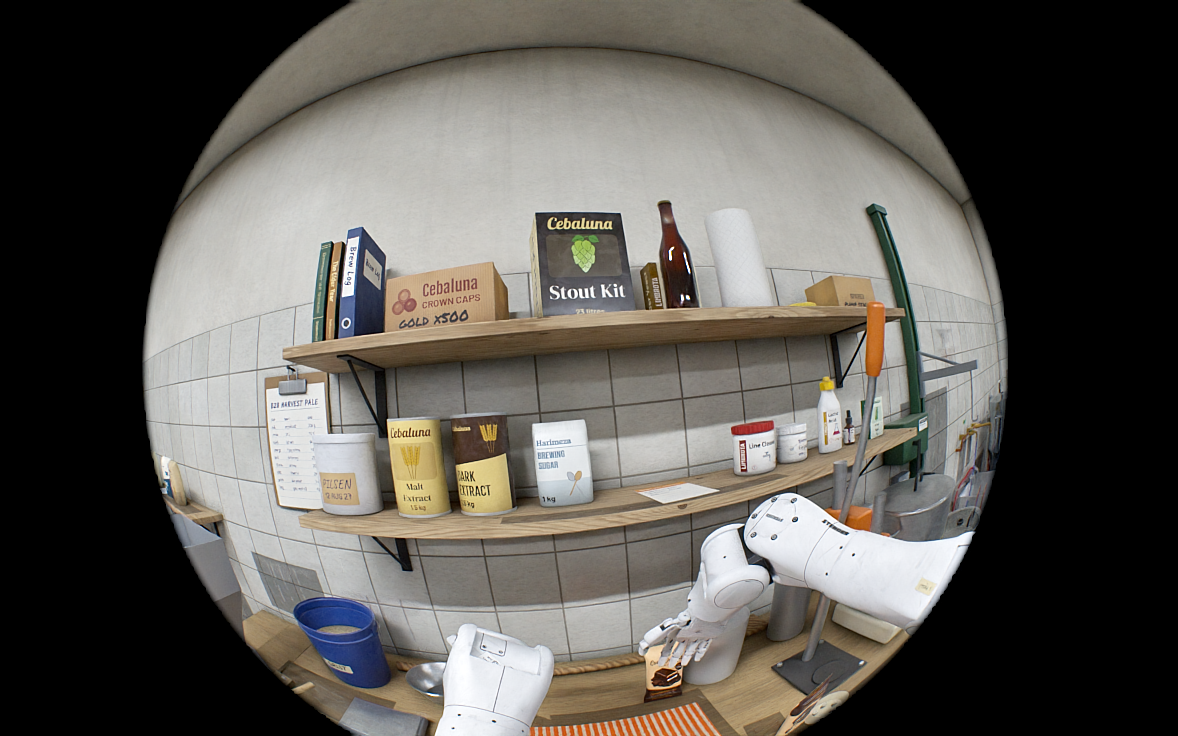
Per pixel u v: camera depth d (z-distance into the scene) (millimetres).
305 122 883
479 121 922
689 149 968
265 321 792
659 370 870
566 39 955
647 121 969
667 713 464
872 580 215
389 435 656
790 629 622
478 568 777
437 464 665
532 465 820
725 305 776
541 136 929
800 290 937
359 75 874
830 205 1006
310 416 772
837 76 860
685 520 833
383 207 865
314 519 542
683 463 849
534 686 259
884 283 990
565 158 925
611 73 992
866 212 1033
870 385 426
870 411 431
